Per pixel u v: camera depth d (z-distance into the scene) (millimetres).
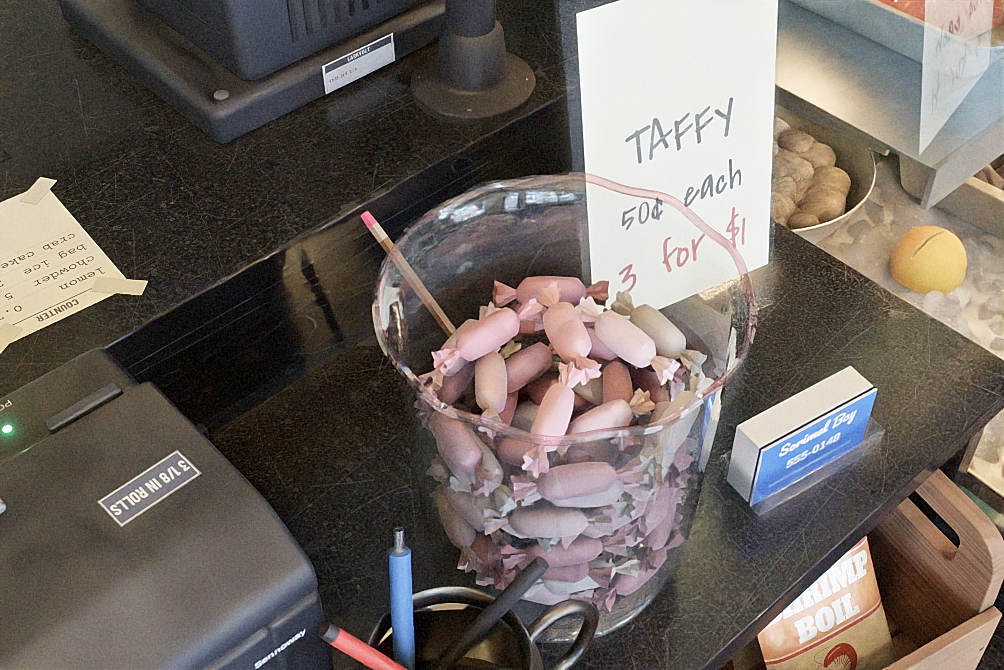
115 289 736
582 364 629
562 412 600
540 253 930
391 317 876
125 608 555
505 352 705
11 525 582
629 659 697
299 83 844
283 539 588
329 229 781
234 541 581
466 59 837
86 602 553
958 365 850
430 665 632
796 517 763
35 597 555
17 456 611
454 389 659
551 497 598
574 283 686
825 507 768
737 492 776
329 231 782
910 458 794
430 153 826
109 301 730
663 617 715
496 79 853
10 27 934
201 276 745
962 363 851
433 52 909
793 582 731
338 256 804
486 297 898
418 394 634
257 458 796
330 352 850
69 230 773
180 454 610
